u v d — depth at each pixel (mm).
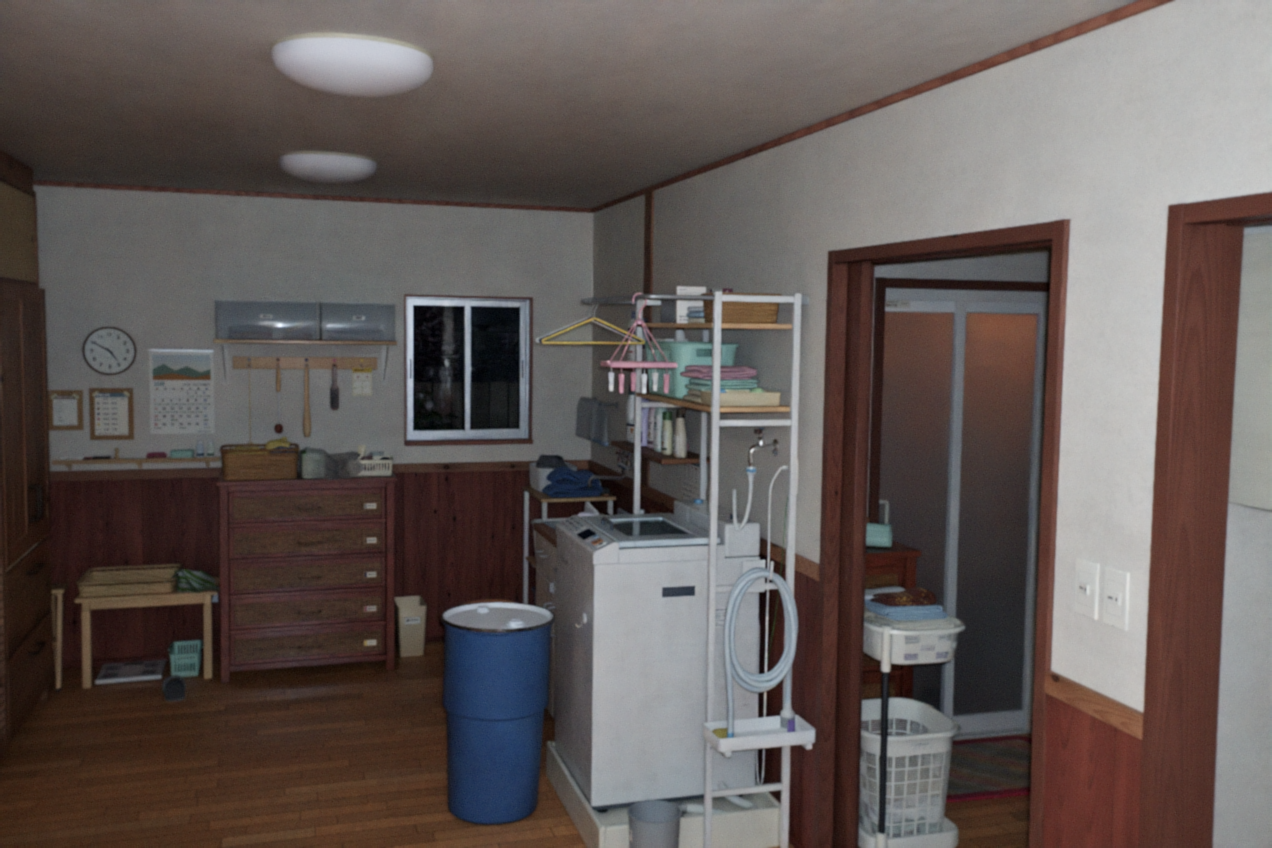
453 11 2422
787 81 3051
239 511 5529
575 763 4096
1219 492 2250
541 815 4097
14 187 4749
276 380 5923
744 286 4277
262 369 5938
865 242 3380
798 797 3847
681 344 4044
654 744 3931
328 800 4208
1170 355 2204
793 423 3732
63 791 4281
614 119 3640
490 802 3984
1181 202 2196
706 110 3468
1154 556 2250
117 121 3860
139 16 2522
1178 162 2204
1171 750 2265
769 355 4060
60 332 5654
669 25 2504
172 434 5837
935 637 3664
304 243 5949
